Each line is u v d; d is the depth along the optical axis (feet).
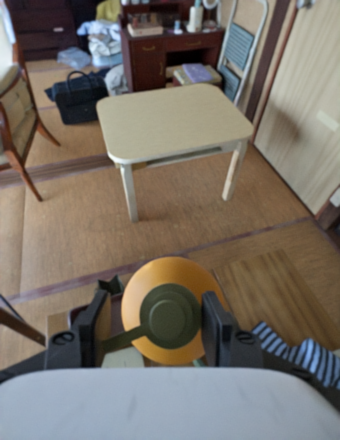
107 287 3.747
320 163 4.861
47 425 0.191
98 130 7.249
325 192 4.904
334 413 0.214
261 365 0.299
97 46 9.211
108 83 8.643
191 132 4.285
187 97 5.029
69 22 9.647
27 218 5.267
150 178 6.019
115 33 9.056
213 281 0.636
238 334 0.368
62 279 4.427
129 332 0.410
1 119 4.276
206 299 0.462
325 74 4.355
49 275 4.473
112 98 5.003
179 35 6.504
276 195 5.687
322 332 1.781
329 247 4.844
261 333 1.768
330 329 1.794
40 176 6.052
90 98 7.014
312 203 5.289
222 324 0.371
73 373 0.251
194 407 0.207
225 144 4.187
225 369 0.261
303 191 5.458
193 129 4.340
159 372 0.253
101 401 0.212
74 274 4.486
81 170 6.186
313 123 4.807
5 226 5.134
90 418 0.195
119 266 4.586
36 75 9.444
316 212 5.241
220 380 0.242
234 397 0.220
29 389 0.230
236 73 6.824
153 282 0.602
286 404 0.217
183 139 4.161
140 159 3.899
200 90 5.211
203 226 5.150
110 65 9.532
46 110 7.919
